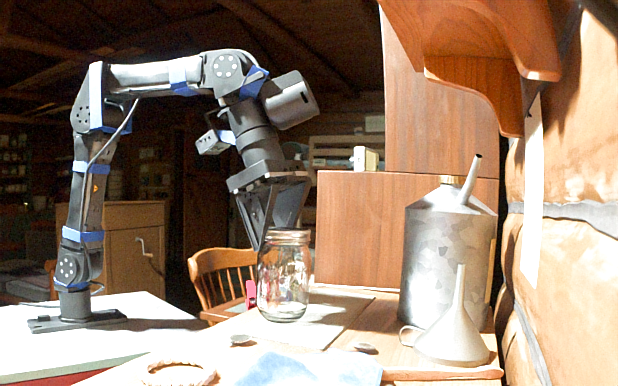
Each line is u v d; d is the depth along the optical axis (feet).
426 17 1.104
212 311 3.832
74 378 1.936
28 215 20.869
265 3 7.384
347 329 1.892
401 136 2.585
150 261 9.173
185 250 14.999
